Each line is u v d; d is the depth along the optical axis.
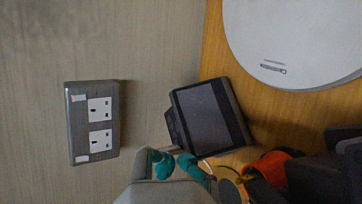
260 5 0.325
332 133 0.268
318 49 0.264
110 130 0.420
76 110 0.378
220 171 0.459
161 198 0.132
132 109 0.476
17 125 0.378
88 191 0.484
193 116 0.383
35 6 0.341
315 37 0.265
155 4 0.431
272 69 0.318
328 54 0.255
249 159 0.400
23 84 0.365
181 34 0.479
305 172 0.216
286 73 0.301
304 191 0.223
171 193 0.136
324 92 0.284
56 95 0.394
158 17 0.442
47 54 0.368
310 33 0.270
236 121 0.382
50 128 0.406
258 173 0.294
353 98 0.258
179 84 0.516
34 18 0.345
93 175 0.478
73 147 0.395
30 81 0.368
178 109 0.383
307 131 0.307
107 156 0.434
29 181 0.417
